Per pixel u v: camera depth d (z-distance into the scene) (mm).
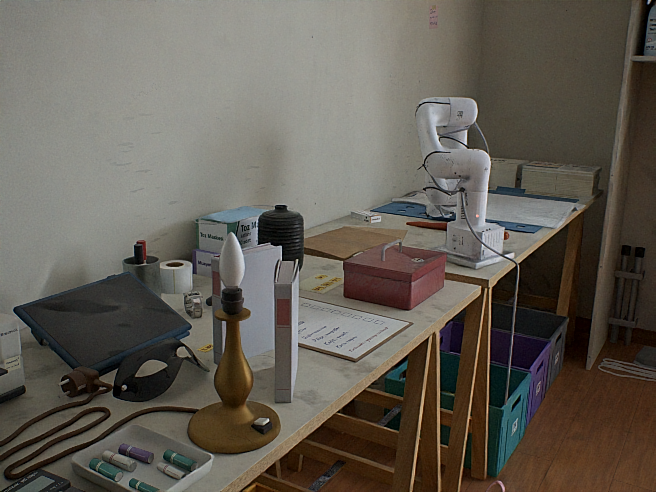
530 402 2488
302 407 1049
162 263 1581
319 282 1655
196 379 1135
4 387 1031
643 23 2856
